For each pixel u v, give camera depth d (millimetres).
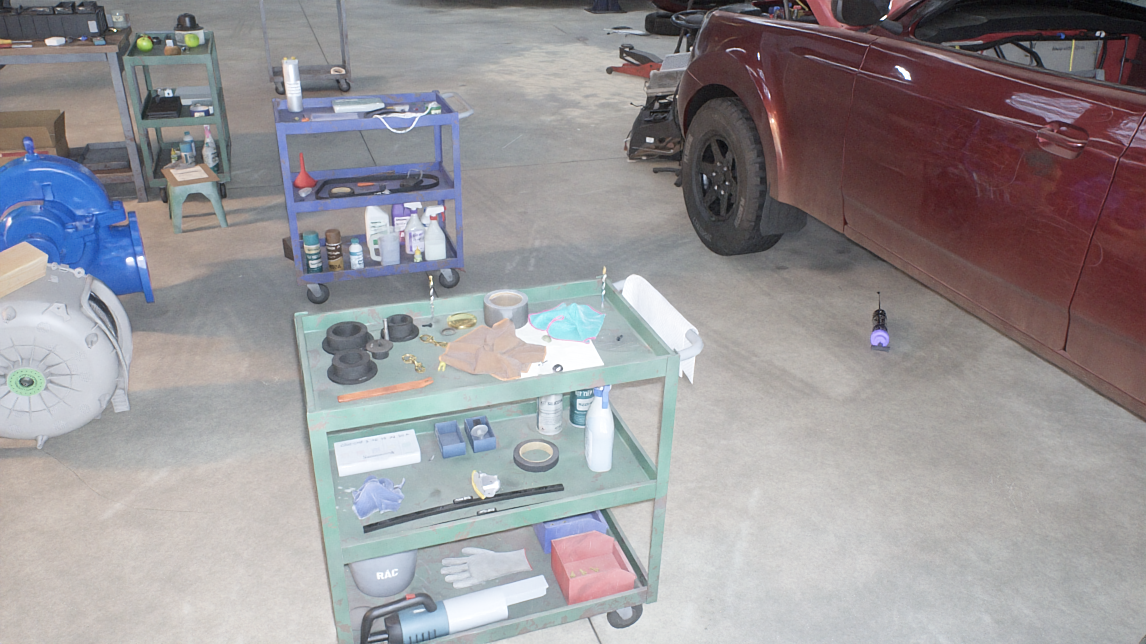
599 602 2036
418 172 3988
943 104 2720
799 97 3511
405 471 1998
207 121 4638
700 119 4256
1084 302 2310
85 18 4540
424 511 1860
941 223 2792
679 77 5918
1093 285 2278
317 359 1807
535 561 2202
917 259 2968
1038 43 3591
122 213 3473
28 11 4550
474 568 2141
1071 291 2344
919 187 2872
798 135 3555
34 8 4653
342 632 1805
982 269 2649
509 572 2147
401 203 3842
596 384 1744
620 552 2178
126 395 2963
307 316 1897
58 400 2710
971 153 2630
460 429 2155
